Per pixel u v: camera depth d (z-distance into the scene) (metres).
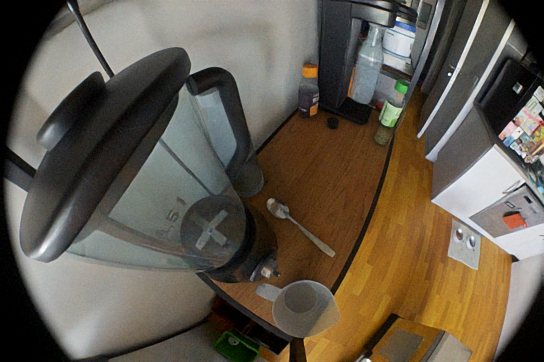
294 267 0.334
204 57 0.225
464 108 0.822
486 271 0.724
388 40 0.487
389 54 0.533
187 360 0.383
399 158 1.502
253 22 0.253
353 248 0.346
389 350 0.497
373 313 0.845
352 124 0.544
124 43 0.102
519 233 0.465
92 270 0.151
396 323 0.672
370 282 0.972
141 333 0.297
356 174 0.443
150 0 0.088
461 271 0.832
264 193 0.428
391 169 1.440
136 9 0.083
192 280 0.518
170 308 0.436
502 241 0.671
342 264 0.330
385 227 1.171
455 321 0.597
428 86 2.086
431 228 1.106
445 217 1.132
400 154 1.527
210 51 0.227
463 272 0.819
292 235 0.371
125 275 0.233
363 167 0.453
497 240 0.726
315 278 0.319
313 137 0.517
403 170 1.427
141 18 0.098
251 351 0.694
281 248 0.357
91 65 0.080
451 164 0.989
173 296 0.434
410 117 1.850
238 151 0.195
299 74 0.525
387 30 0.459
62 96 0.063
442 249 0.990
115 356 0.166
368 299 0.908
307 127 0.541
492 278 0.651
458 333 0.515
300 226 0.367
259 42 0.304
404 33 0.409
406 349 0.410
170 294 0.415
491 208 0.663
